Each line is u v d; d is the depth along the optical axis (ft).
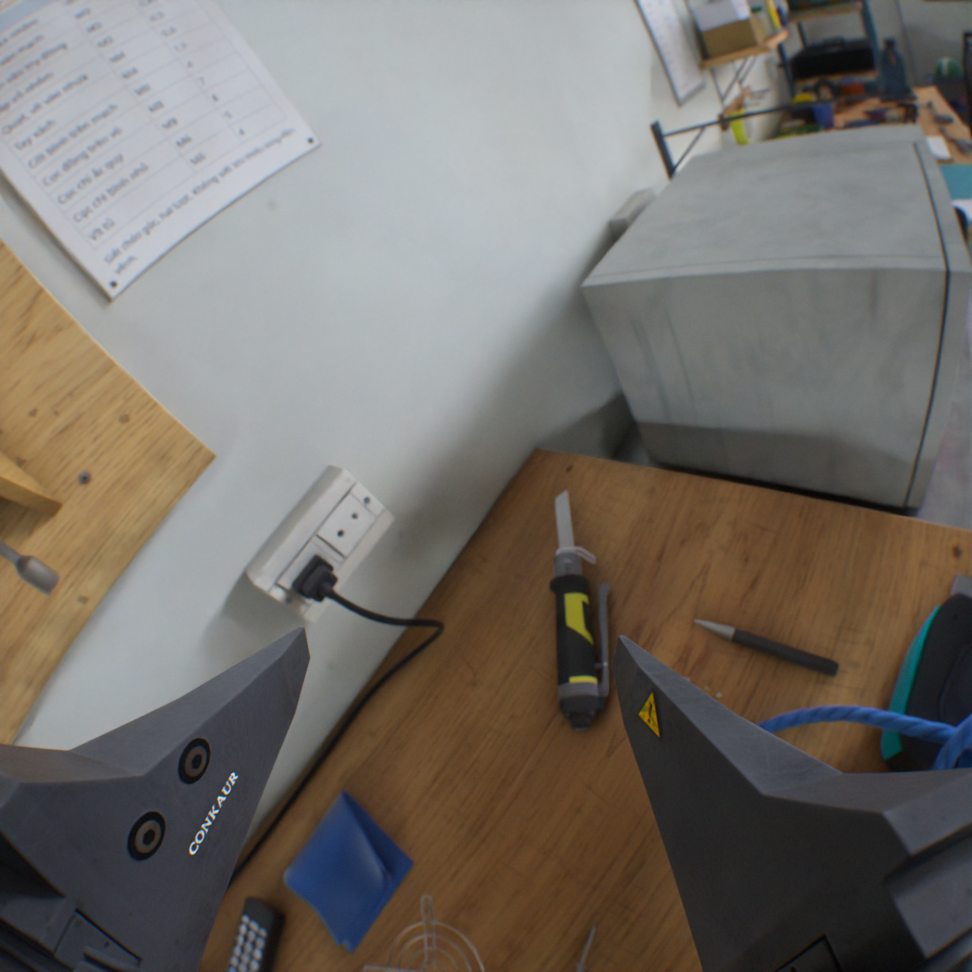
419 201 1.261
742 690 0.864
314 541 1.147
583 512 1.458
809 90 3.922
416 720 1.247
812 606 0.888
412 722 1.248
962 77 4.313
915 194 0.861
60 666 0.800
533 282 1.662
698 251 1.226
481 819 0.955
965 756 0.414
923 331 0.806
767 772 0.178
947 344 0.782
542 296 1.709
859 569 0.870
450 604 1.491
